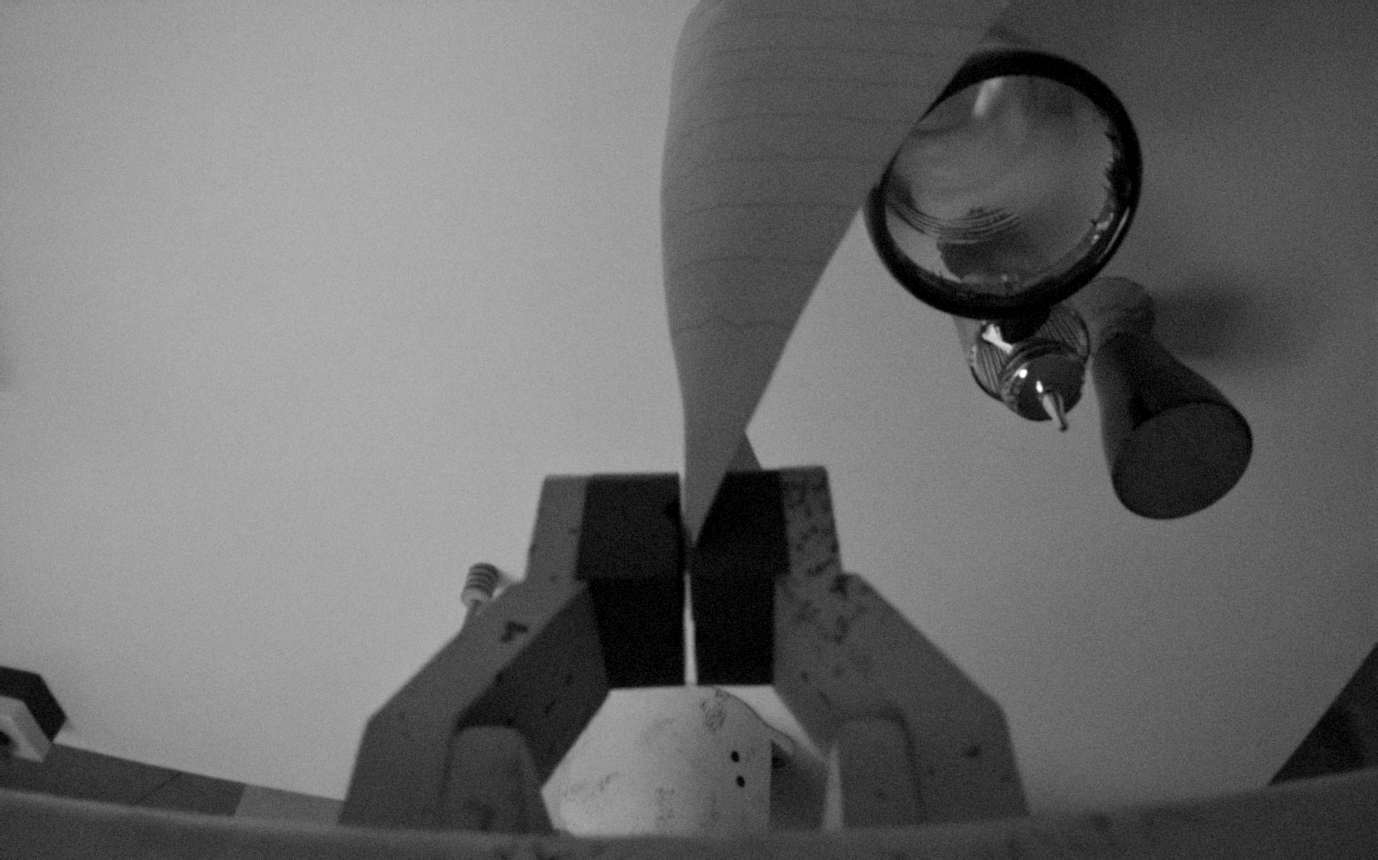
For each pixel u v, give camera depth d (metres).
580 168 0.431
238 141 0.430
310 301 0.484
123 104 0.419
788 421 0.512
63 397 0.537
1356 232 0.413
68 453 0.566
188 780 2.534
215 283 0.481
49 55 0.402
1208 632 0.596
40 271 0.481
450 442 0.536
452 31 0.394
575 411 0.517
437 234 0.457
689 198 0.124
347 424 0.534
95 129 0.427
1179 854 0.051
